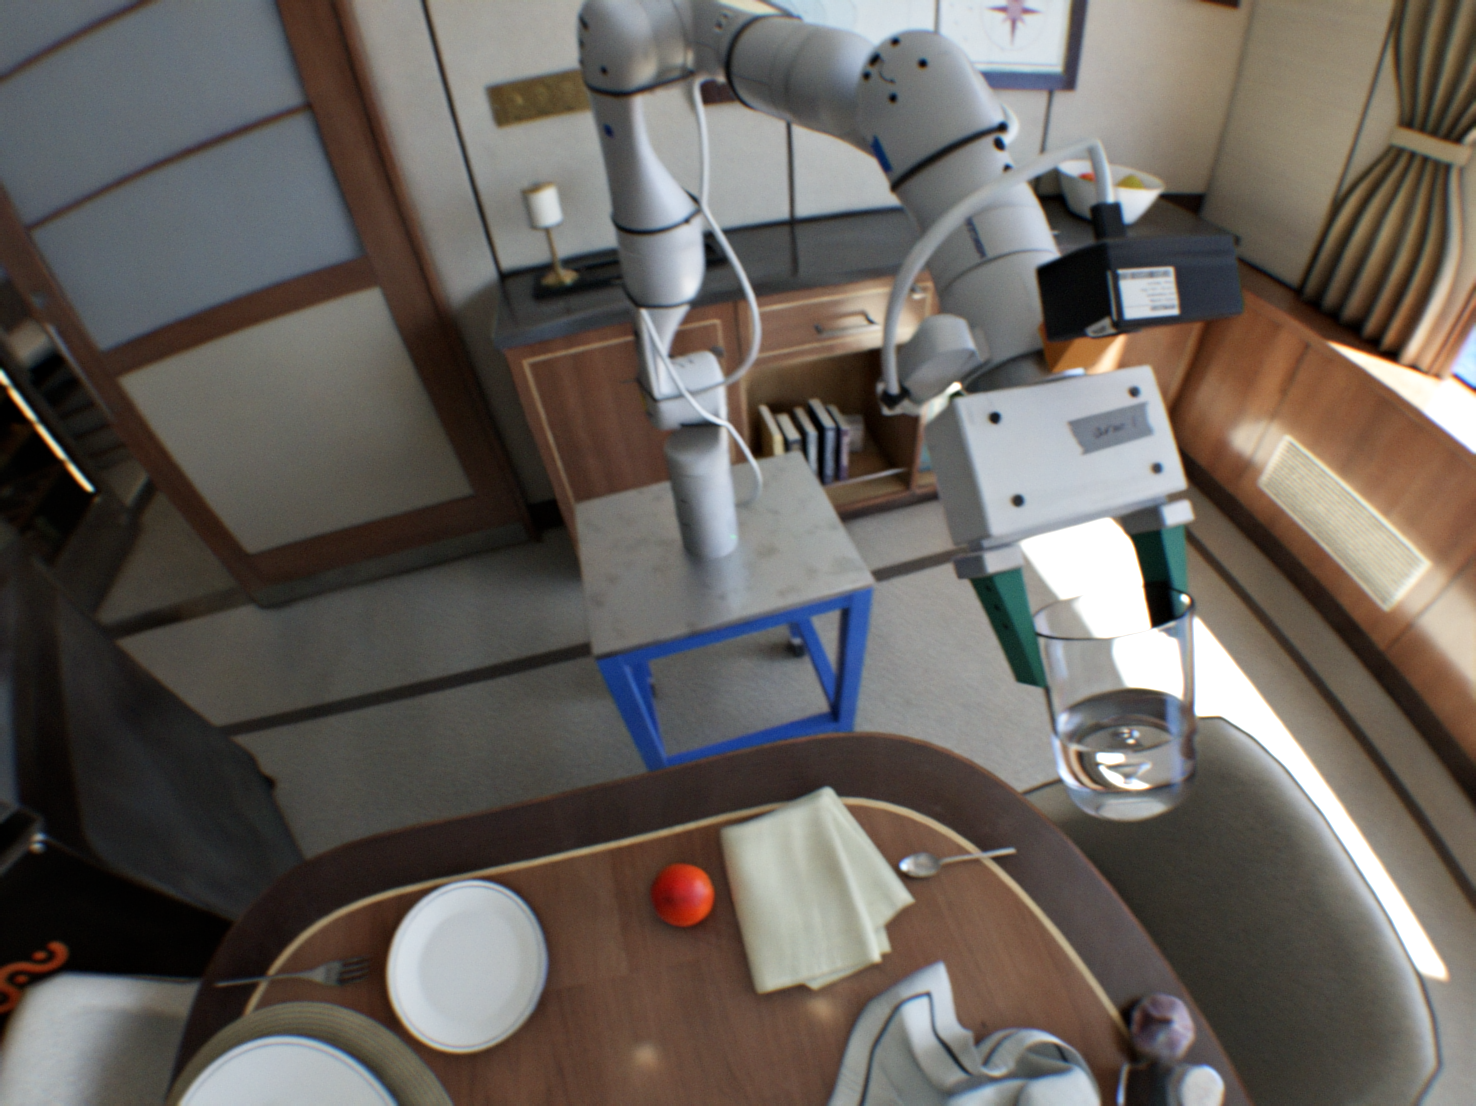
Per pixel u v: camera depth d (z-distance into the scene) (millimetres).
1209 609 1579
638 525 1052
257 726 1542
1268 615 1538
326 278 1250
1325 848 438
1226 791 529
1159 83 1401
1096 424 278
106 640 966
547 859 577
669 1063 444
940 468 309
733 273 1290
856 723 1460
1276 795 485
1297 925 446
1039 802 668
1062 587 1688
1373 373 1175
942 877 538
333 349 1377
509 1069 440
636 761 1433
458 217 1295
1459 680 1065
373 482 1671
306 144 1053
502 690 1596
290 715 1566
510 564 1922
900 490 1833
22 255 926
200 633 1805
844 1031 453
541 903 546
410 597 1854
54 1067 366
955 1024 442
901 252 1323
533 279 1339
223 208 1074
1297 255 1446
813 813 570
